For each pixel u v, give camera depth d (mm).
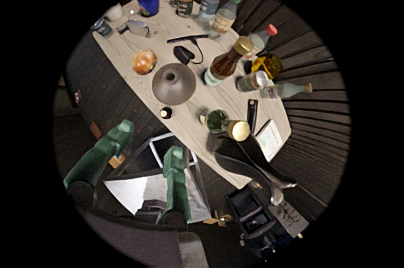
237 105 357
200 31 265
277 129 427
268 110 390
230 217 1838
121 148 71
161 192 351
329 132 196
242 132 125
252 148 192
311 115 280
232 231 1657
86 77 738
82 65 630
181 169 99
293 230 876
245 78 271
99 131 1002
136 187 326
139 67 227
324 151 256
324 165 270
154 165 1286
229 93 342
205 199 618
